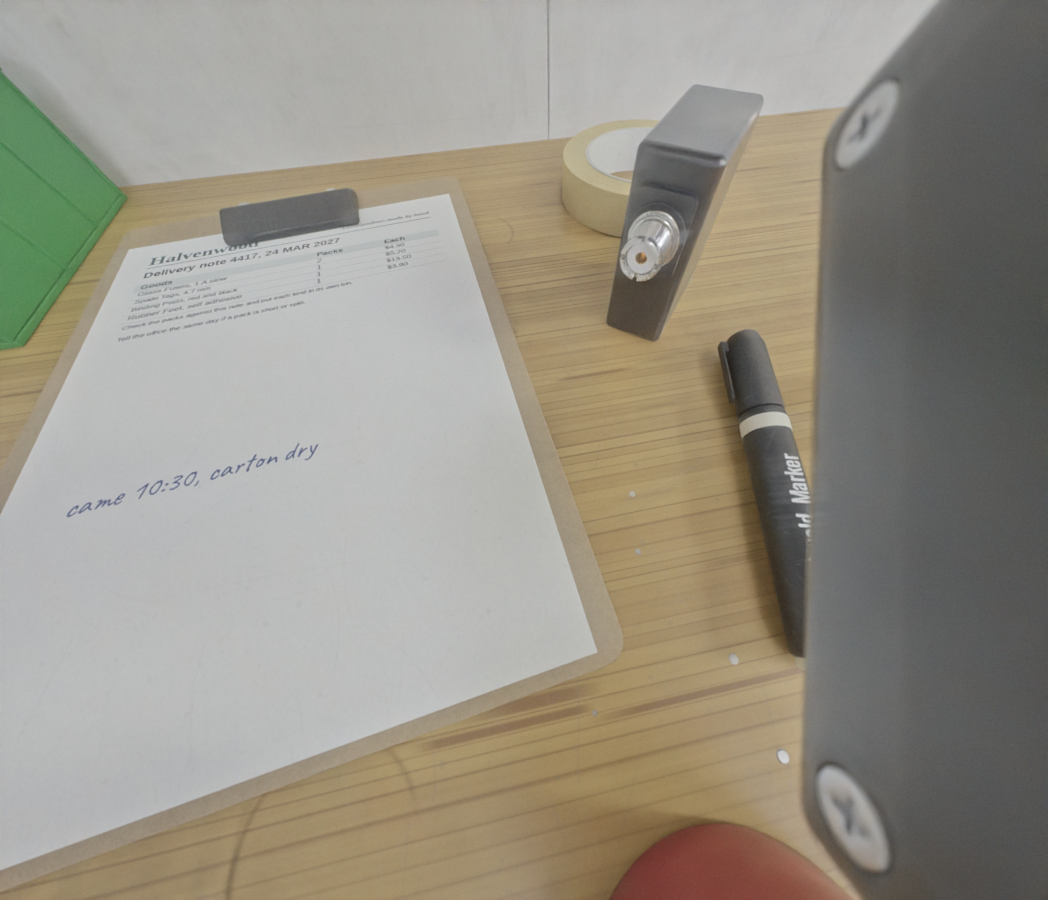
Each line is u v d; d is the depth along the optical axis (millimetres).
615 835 85
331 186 246
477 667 100
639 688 100
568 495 126
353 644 104
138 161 244
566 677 99
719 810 87
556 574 112
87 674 101
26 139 192
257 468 133
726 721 96
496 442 137
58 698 99
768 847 77
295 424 143
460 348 162
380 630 105
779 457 117
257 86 224
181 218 229
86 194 216
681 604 110
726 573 115
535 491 126
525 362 161
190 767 91
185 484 131
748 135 122
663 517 124
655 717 96
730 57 256
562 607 107
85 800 88
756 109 116
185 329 172
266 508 125
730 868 70
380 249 201
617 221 201
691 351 163
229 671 101
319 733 93
